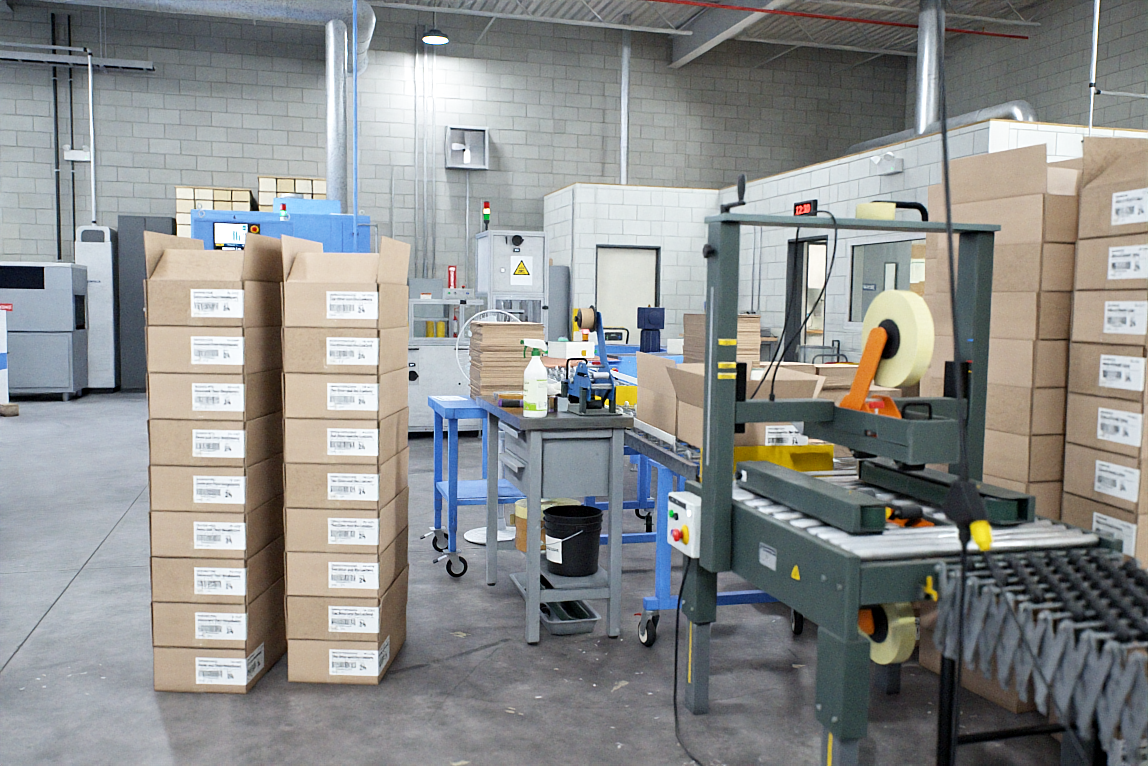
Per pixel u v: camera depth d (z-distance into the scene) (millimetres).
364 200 14318
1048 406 3072
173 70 13498
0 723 2956
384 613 3329
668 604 3669
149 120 13469
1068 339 3074
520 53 14747
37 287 12614
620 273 13672
